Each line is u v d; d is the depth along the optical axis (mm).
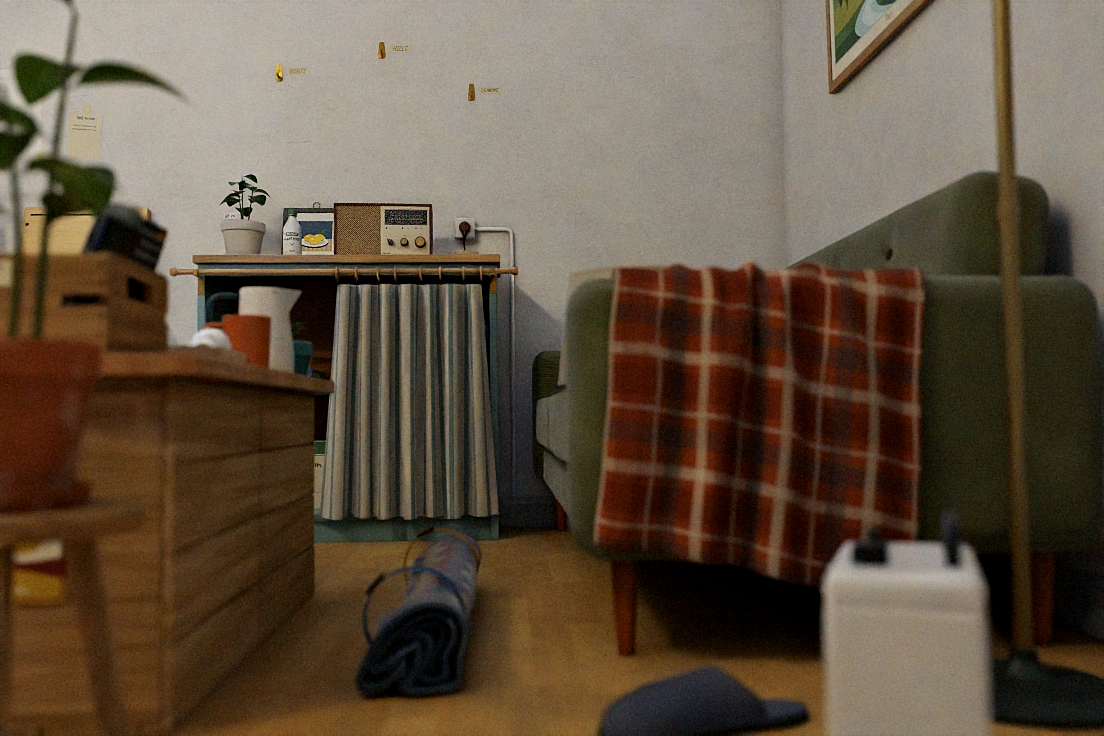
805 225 3057
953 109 2056
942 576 780
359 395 2803
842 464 1402
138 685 1130
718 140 3280
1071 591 1617
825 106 2861
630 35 3282
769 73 3301
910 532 1403
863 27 2509
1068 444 1443
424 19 3248
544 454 2967
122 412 1145
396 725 1151
